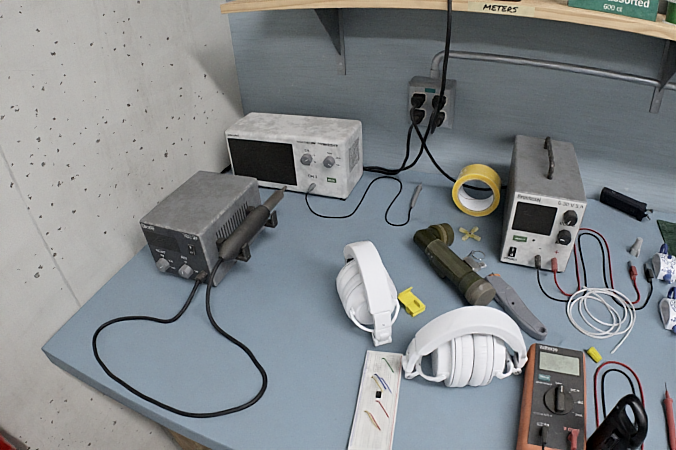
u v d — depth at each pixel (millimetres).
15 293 609
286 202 996
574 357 534
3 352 590
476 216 899
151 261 847
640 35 690
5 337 594
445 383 557
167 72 872
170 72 881
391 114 1026
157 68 841
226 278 792
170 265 781
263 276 790
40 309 662
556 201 652
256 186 838
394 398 552
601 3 550
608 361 562
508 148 957
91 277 772
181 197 795
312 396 574
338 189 963
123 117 784
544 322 643
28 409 641
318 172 957
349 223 911
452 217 903
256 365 617
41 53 578
